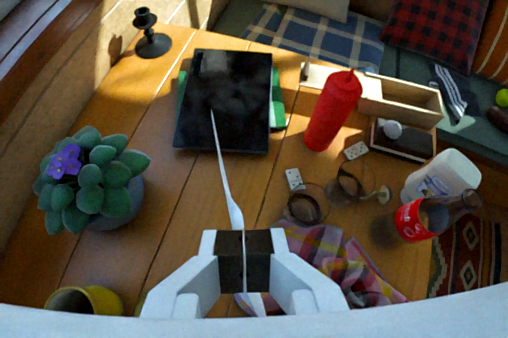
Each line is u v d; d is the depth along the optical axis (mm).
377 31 1044
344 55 967
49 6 347
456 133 885
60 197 298
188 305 62
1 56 305
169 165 469
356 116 529
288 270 76
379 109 507
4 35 323
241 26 1015
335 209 453
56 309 302
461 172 331
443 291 1098
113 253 406
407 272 417
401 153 478
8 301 360
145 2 580
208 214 439
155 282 394
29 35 321
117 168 330
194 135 469
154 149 479
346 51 977
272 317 53
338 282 396
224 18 1036
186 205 443
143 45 564
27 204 426
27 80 347
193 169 468
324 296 65
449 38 905
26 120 383
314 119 424
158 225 428
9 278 375
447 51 934
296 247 422
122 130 491
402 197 461
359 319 50
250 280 88
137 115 505
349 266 396
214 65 533
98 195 312
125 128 493
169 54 570
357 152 488
